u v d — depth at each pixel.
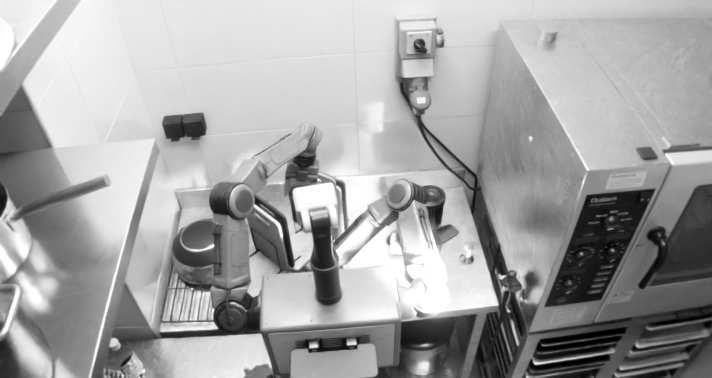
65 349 0.799
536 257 1.549
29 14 0.713
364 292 1.315
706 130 1.271
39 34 0.694
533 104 1.480
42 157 1.150
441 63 1.876
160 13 1.658
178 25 1.693
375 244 2.064
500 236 1.905
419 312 1.356
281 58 1.816
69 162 1.133
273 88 1.895
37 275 0.907
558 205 1.361
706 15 1.793
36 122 1.158
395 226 2.127
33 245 0.959
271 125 2.006
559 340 1.820
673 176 1.215
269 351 1.316
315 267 1.201
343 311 1.278
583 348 1.925
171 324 1.825
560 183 1.338
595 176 1.192
